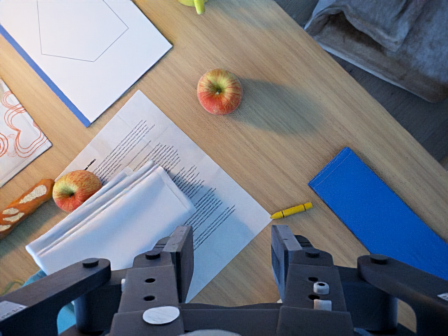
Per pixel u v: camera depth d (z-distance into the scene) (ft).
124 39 1.938
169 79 1.962
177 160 2.000
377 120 1.922
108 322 0.336
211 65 1.943
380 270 0.309
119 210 1.743
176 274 0.388
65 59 1.965
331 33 3.872
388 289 0.294
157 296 0.238
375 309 0.317
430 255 1.935
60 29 1.952
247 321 0.238
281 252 0.399
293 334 0.174
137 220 1.772
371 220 1.936
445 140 4.288
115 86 1.964
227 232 2.022
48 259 1.636
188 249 0.455
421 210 1.953
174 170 2.006
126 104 1.986
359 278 0.332
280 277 0.415
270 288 2.039
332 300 0.225
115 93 1.968
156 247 0.444
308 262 0.335
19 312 0.252
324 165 1.959
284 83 1.930
